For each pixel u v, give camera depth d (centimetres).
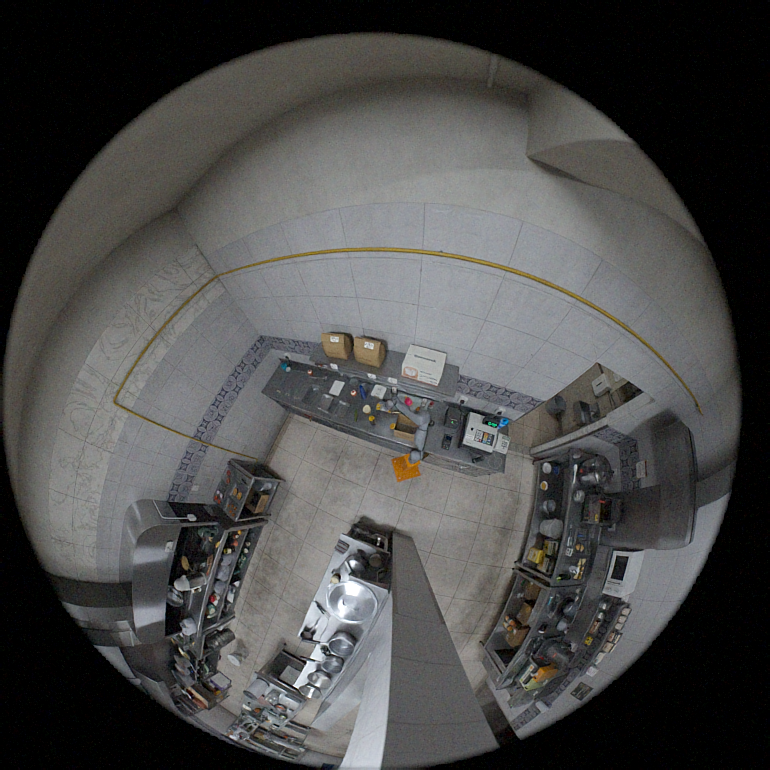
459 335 111.7
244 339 189.4
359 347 135.1
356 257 87.6
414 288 94.5
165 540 83.3
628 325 36.9
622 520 64.4
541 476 196.1
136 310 66.6
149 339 86.2
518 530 182.9
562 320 65.3
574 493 121.7
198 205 55.5
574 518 111.4
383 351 141.7
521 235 45.2
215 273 122.6
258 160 36.1
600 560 65.7
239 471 196.0
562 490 177.5
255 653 102.0
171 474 124.7
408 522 217.3
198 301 119.0
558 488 180.8
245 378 208.6
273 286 126.4
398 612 54.8
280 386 234.7
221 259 106.0
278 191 55.0
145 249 50.3
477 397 163.7
